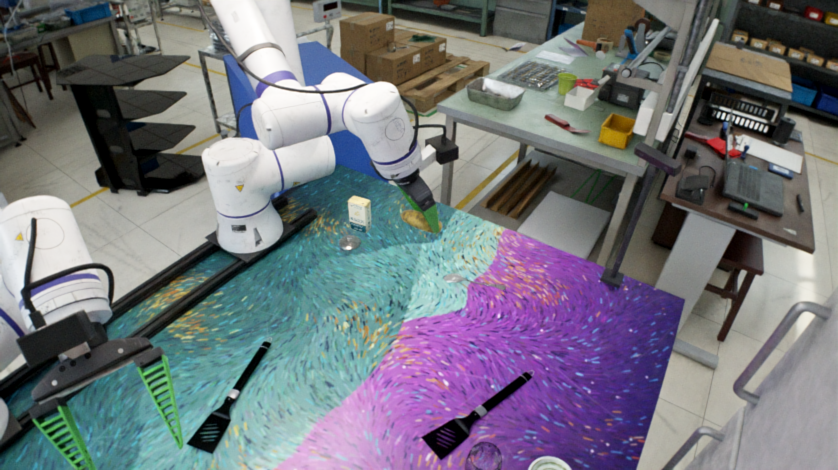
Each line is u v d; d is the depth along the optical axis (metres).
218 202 1.266
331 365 1.093
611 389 1.053
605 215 2.401
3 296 0.546
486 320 1.215
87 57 2.770
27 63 3.839
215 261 1.363
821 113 4.168
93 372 0.509
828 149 3.781
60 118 3.808
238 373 1.064
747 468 0.576
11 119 3.360
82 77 2.475
